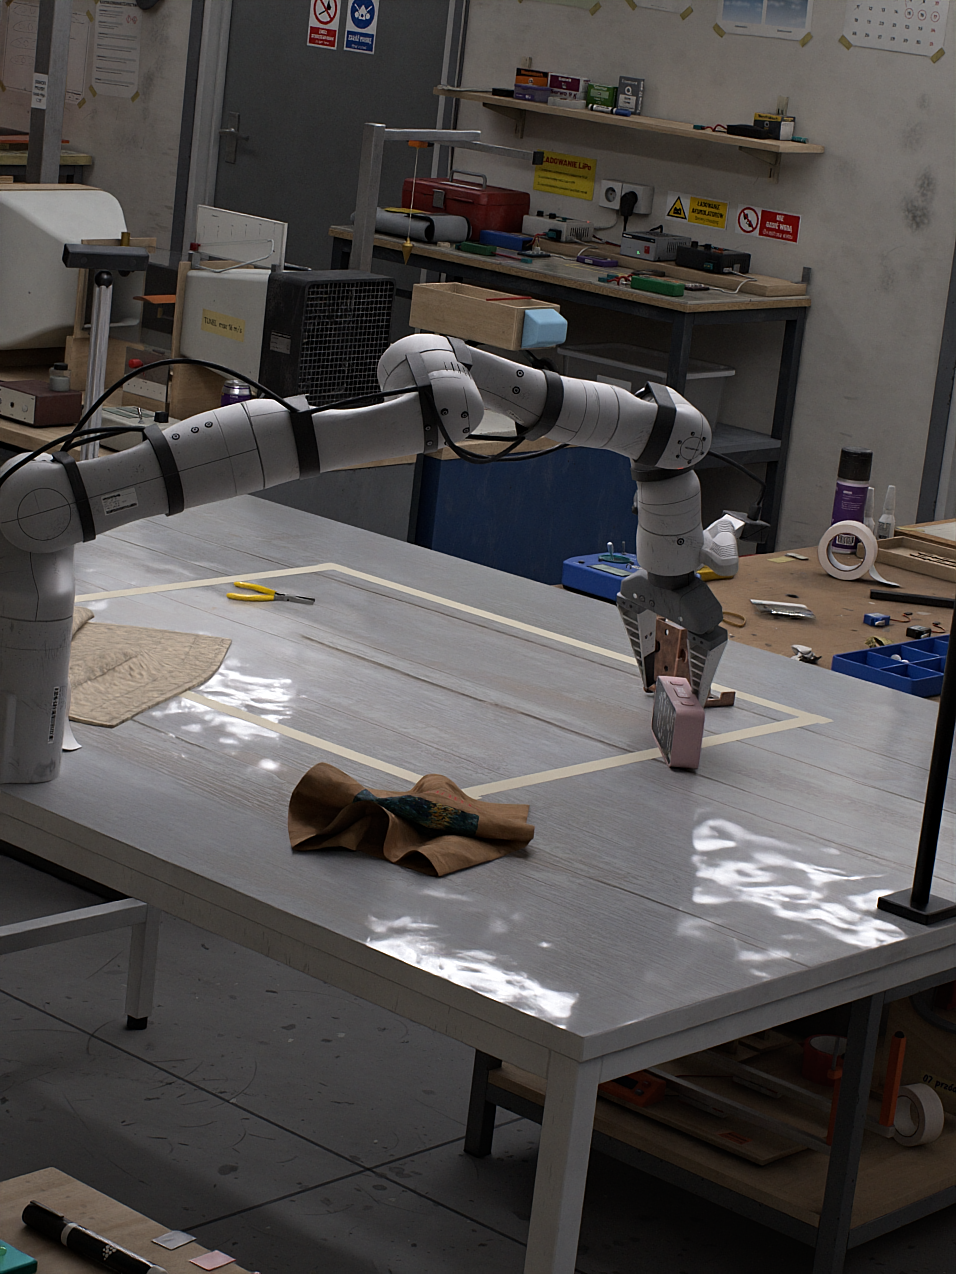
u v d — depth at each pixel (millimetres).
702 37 8055
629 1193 4557
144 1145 4551
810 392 7922
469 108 8624
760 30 7926
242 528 4516
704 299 7580
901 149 7669
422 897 2978
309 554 4393
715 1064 4617
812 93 7835
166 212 9500
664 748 3553
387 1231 4347
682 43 8100
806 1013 2923
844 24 7749
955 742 3742
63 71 6453
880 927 3027
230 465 3158
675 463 3374
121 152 9615
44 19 6422
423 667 3836
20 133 9734
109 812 3138
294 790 3176
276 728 3501
